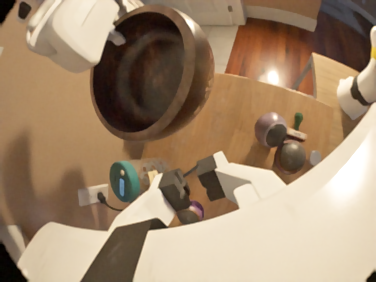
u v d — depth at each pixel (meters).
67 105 0.184
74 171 0.228
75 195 0.231
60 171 0.188
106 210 0.346
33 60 0.070
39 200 0.117
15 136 0.067
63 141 0.192
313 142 0.246
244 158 0.319
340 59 0.618
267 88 0.306
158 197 0.052
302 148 0.210
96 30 0.073
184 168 0.384
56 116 0.164
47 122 0.145
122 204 0.420
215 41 1.212
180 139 0.397
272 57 0.963
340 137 0.297
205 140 0.365
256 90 0.318
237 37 1.113
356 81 0.175
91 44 0.073
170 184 0.054
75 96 0.196
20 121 0.078
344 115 0.289
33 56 0.066
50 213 0.141
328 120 0.227
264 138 0.243
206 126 0.367
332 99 0.319
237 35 1.114
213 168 0.053
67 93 0.176
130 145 0.402
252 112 0.320
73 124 0.210
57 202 0.171
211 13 1.029
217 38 1.206
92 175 0.285
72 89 0.184
